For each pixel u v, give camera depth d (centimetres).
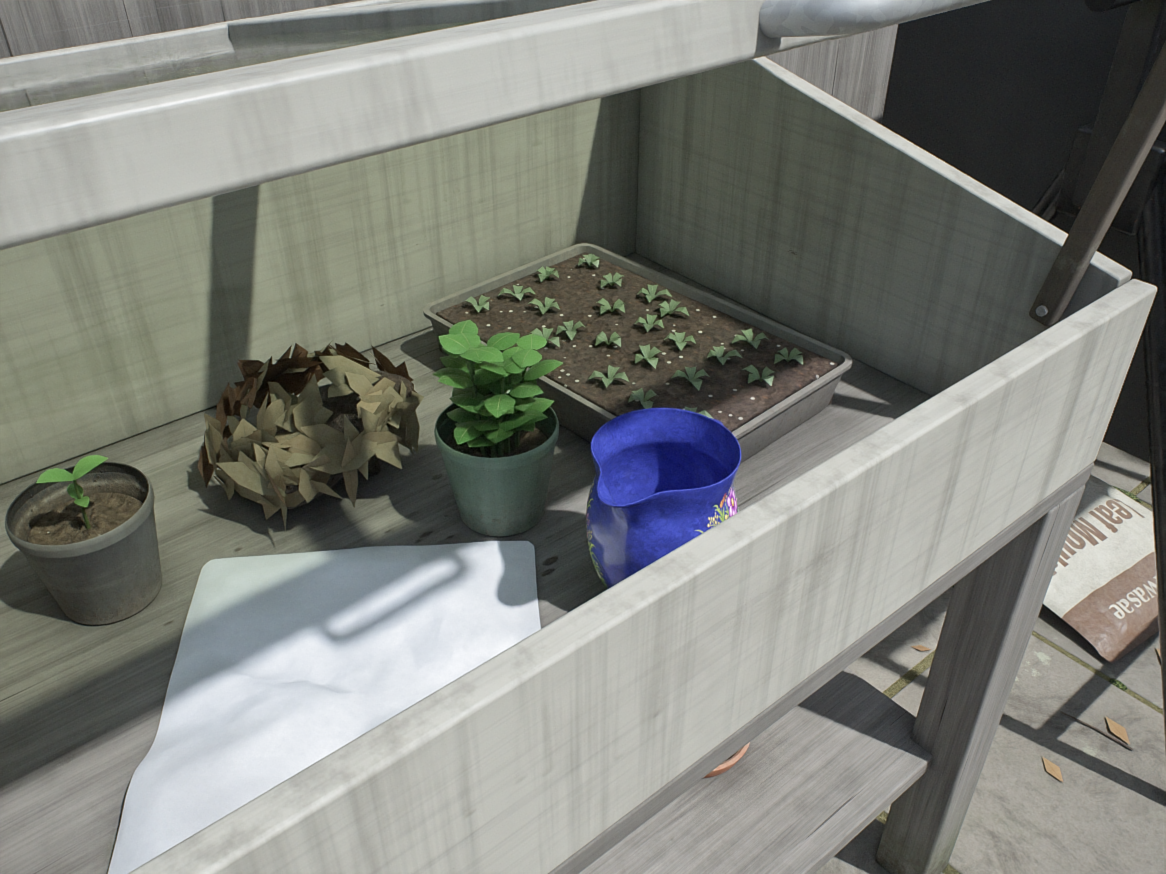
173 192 22.3
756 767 101.1
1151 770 126.9
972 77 112.0
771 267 99.5
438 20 52.3
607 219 109.8
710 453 66.8
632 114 105.3
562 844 52.2
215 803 54.5
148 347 82.5
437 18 52.3
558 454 83.3
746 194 98.4
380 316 96.1
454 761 42.5
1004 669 93.3
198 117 22.2
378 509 77.4
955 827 109.7
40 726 60.7
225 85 22.5
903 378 92.0
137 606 67.8
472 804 44.9
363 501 78.2
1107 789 124.6
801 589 57.1
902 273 87.8
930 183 82.3
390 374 78.5
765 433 81.5
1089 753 129.0
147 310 81.1
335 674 63.5
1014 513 75.1
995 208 78.7
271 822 37.5
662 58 29.9
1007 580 86.5
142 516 64.7
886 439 57.5
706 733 57.5
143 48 70.3
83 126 20.9
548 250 106.3
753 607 54.2
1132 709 134.8
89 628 67.2
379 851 42.0
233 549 73.7
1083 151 100.7
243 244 83.8
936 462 61.3
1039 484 75.8
